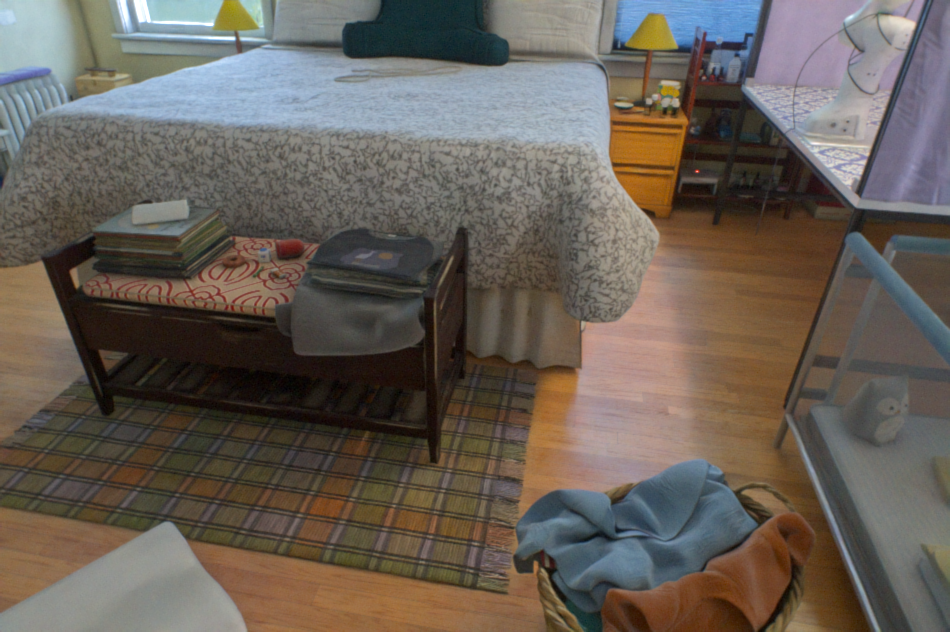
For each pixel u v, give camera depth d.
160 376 1.923
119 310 1.702
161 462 1.771
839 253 1.752
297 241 1.844
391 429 1.755
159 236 1.704
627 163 3.378
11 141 3.366
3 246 2.116
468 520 1.609
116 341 1.771
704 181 3.483
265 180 1.997
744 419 1.988
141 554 1.393
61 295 1.707
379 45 3.157
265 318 1.651
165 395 1.853
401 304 1.603
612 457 1.829
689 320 2.517
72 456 1.785
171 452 1.806
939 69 1.441
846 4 2.811
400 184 1.914
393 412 1.797
